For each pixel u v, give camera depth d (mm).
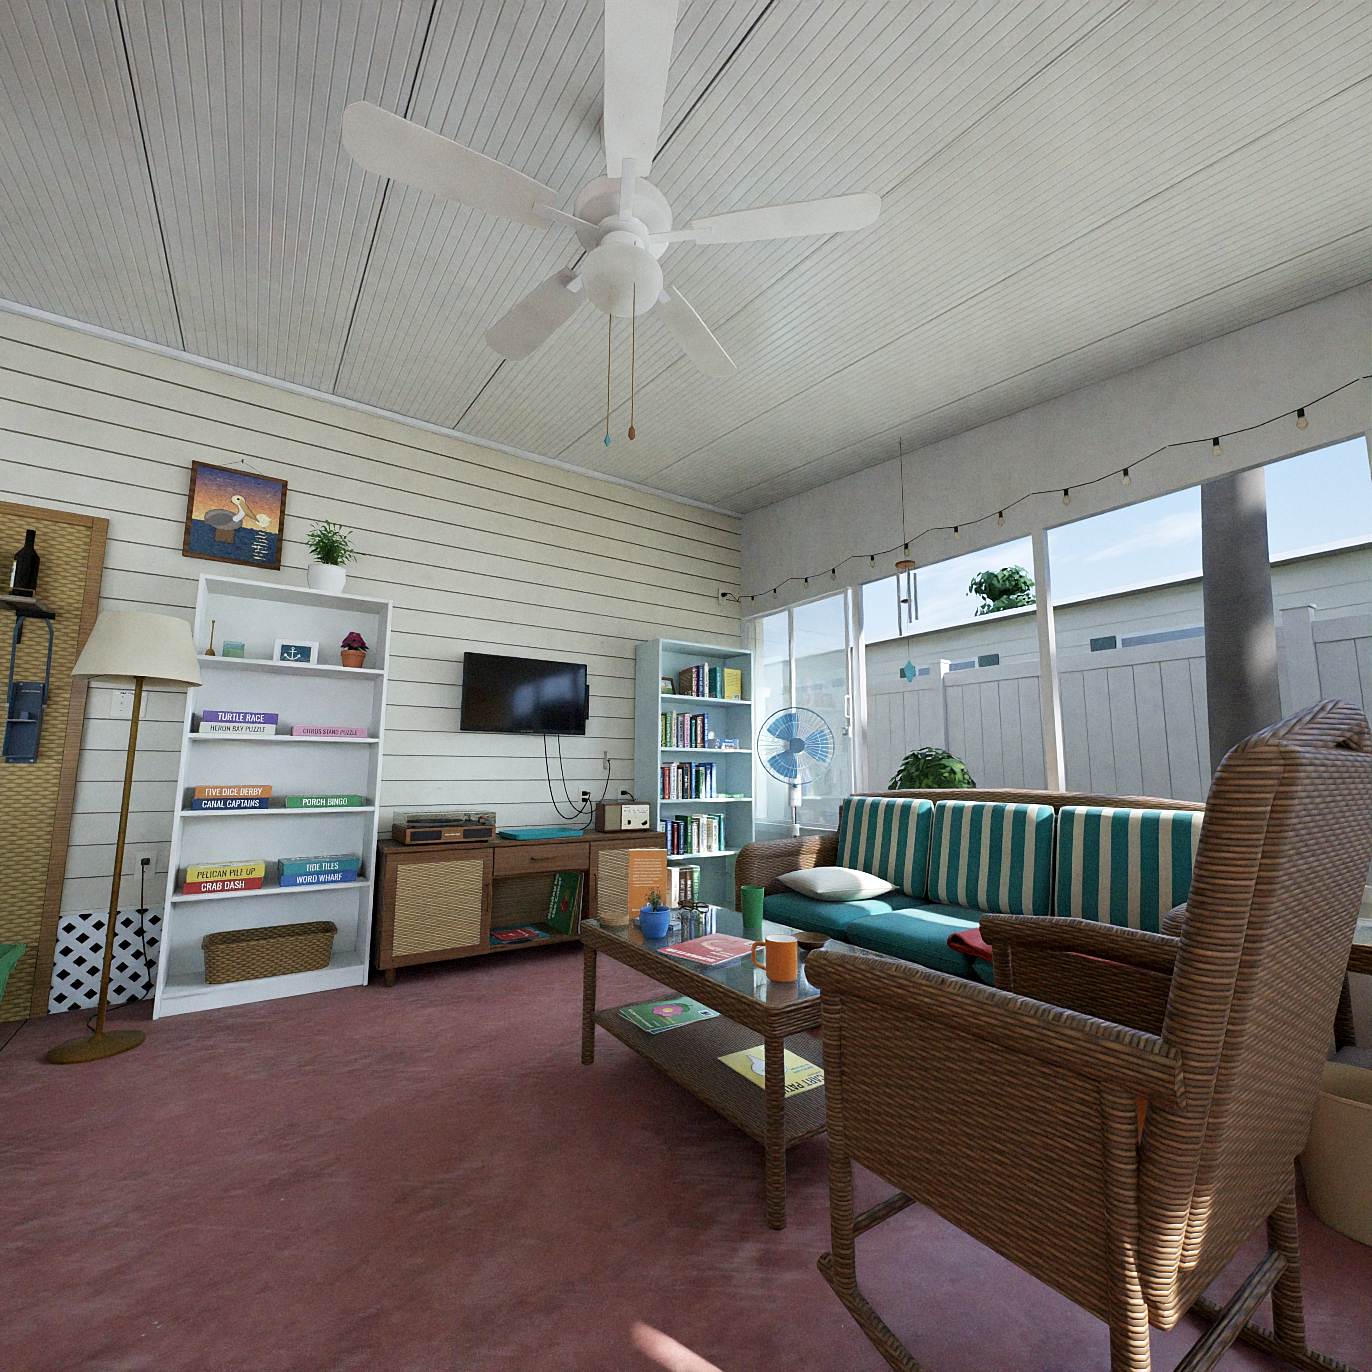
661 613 4417
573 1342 1104
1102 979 1330
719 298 2421
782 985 1583
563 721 3785
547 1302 1187
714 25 1478
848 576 3956
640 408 3316
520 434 3703
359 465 3430
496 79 1633
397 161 1483
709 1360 1072
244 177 1986
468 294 2485
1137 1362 759
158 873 2803
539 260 2277
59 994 2789
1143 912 2122
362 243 2241
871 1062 1106
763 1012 1431
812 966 1201
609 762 4079
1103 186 1844
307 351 2955
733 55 1541
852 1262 1119
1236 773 733
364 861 3156
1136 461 2682
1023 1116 891
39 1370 1048
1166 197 1869
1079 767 4427
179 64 1640
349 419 3423
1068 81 1557
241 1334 1117
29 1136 1713
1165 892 2090
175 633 2417
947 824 2787
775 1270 1266
